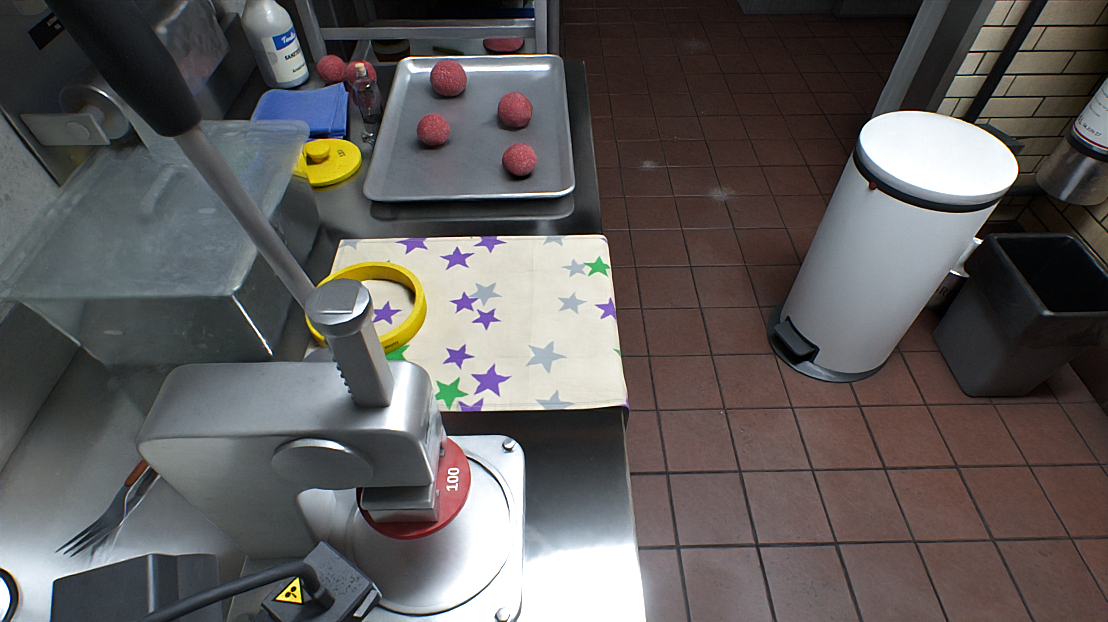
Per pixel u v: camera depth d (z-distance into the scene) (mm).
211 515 478
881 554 1467
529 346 743
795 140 2638
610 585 560
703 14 3477
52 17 729
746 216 2299
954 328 1798
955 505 1549
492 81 1170
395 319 771
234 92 1123
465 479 505
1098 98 1520
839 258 1557
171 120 298
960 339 1773
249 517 483
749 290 2045
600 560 575
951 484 1586
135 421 674
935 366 1838
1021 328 1511
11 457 645
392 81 1171
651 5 3558
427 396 424
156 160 895
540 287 809
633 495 1565
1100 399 1741
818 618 1373
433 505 462
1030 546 1481
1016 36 1498
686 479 1594
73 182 767
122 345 744
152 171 885
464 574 551
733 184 2429
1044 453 1646
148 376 714
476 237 875
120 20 264
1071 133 1603
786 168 2501
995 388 1725
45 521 599
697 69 3052
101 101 709
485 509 591
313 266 836
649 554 1466
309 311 324
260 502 461
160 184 903
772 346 1878
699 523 1517
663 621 1369
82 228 750
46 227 725
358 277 807
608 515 604
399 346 738
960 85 1657
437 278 820
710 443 1664
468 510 591
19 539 587
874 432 1688
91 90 698
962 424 1705
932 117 1467
